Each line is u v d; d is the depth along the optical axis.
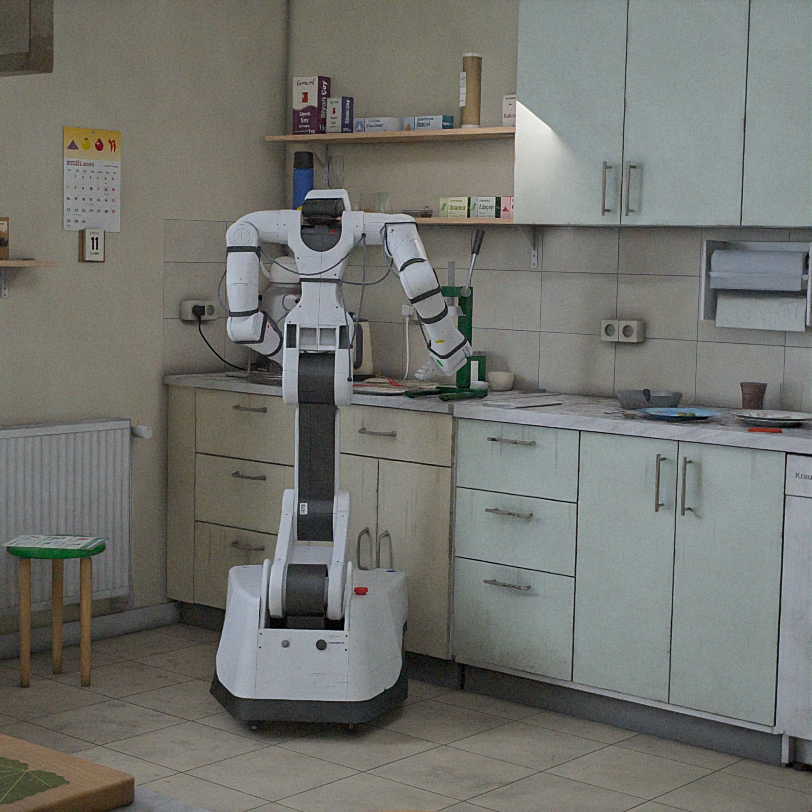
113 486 5.582
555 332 5.500
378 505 5.277
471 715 4.895
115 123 5.631
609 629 4.723
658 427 4.559
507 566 4.949
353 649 4.619
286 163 6.259
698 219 4.751
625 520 4.669
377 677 4.676
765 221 4.613
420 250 4.717
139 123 5.710
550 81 5.058
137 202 5.730
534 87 5.098
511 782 4.285
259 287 6.207
